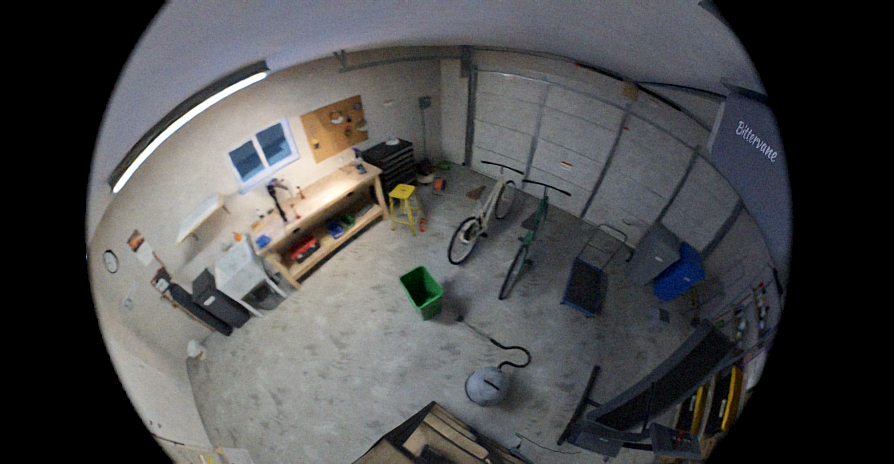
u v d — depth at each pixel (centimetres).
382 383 165.4
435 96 352.3
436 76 326.5
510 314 214.6
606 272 240.3
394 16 55.8
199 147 109.0
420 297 233.7
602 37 42.8
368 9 40.7
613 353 162.0
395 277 253.1
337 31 62.2
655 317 163.6
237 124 137.0
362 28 69.0
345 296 233.3
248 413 108.5
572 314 205.8
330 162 260.3
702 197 135.1
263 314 204.8
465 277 251.3
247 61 47.5
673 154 152.2
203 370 120.6
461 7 46.8
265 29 26.1
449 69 314.0
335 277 251.9
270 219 202.6
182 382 78.3
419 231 307.0
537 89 246.0
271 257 187.4
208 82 38.6
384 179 297.0
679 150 142.1
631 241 264.1
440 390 161.7
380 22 63.1
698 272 125.2
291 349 179.4
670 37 12.4
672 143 146.6
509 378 165.7
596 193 275.4
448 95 352.3
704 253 151.8
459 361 181.9
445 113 383.6
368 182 262.7
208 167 126.9
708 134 93.6
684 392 47.3
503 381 132.3
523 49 219.0
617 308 200.3
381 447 22.1
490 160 382.7
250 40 27.6
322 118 217.1
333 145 247.9
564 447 102.7
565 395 143.2
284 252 249.7
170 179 88.2
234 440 71.6
